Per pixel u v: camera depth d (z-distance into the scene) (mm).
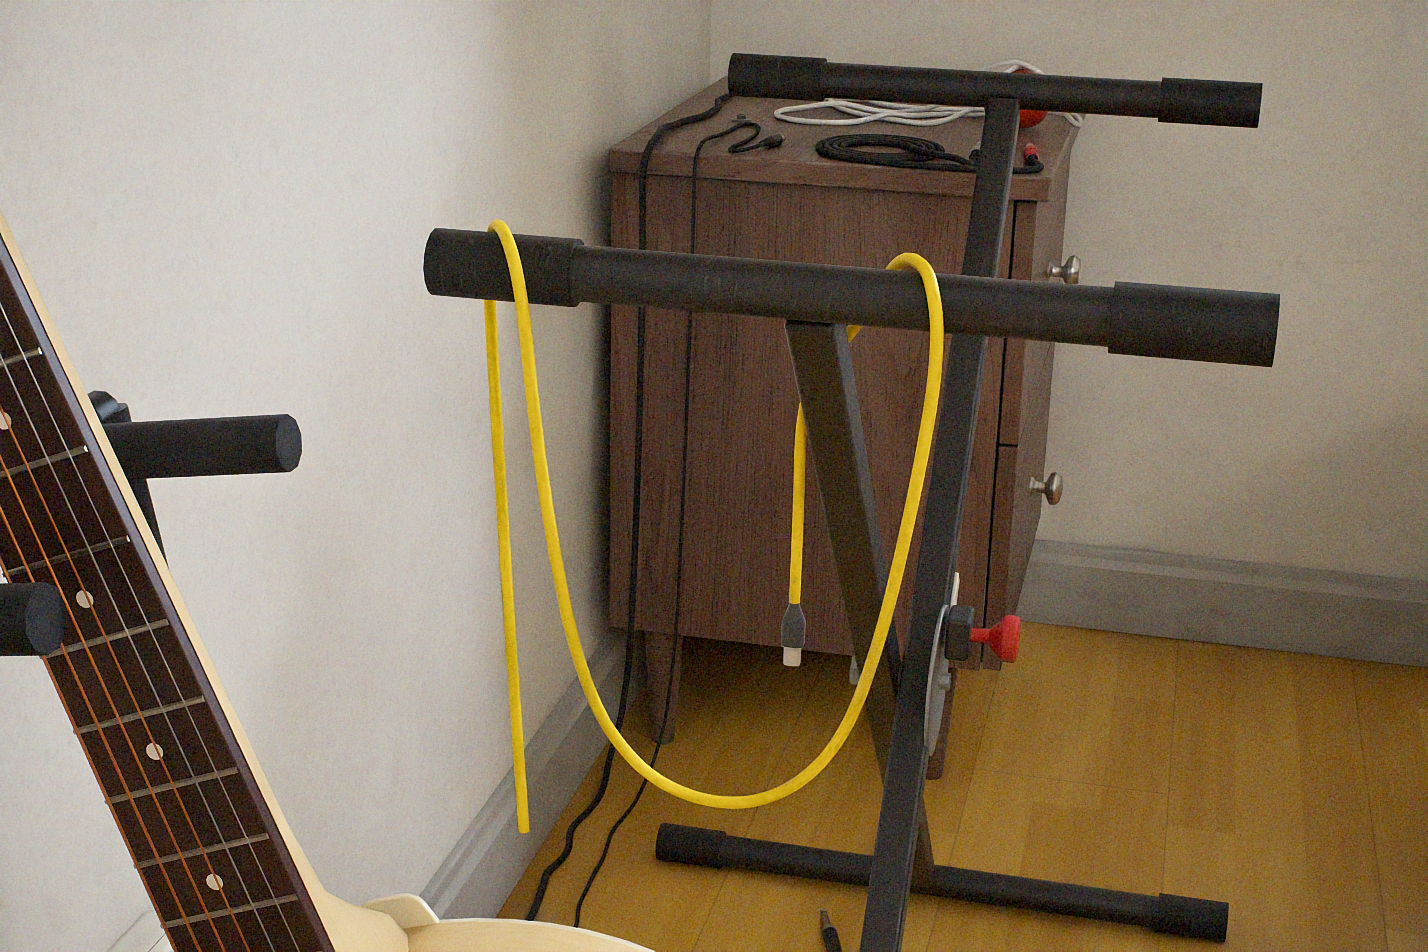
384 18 1367
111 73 1032
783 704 2175
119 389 1072
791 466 1912
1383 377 2217
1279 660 2309
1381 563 2286
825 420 1059
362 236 1368
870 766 2047
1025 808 1972
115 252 1054
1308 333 2221
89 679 647
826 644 1964
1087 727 2139
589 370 1933
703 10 2226
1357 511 2273
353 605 1418
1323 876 1865
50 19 973
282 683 1314
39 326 612
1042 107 1555
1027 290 941
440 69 1476
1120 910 1762
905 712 1367
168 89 1090
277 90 1219
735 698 2186
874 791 1998
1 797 1000
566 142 1790
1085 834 1927
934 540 1414
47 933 1057
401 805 1553
